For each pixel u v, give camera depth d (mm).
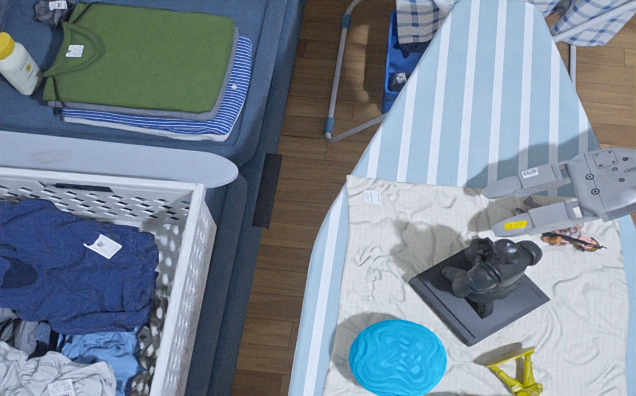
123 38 1368
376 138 897
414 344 721
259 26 1519
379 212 856
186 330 1165
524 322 804
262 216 1542
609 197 730
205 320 1288
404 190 867
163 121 1354
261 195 1561
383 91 1909
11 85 1458
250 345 1673
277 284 1731
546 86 926
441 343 745
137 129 1397
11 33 1508
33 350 1078
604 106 1925
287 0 1701
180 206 1206
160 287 1254
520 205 859
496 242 657
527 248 673
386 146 891
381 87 1948
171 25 1374
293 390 777
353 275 825
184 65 1343
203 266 1248
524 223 774
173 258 1307
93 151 1289
